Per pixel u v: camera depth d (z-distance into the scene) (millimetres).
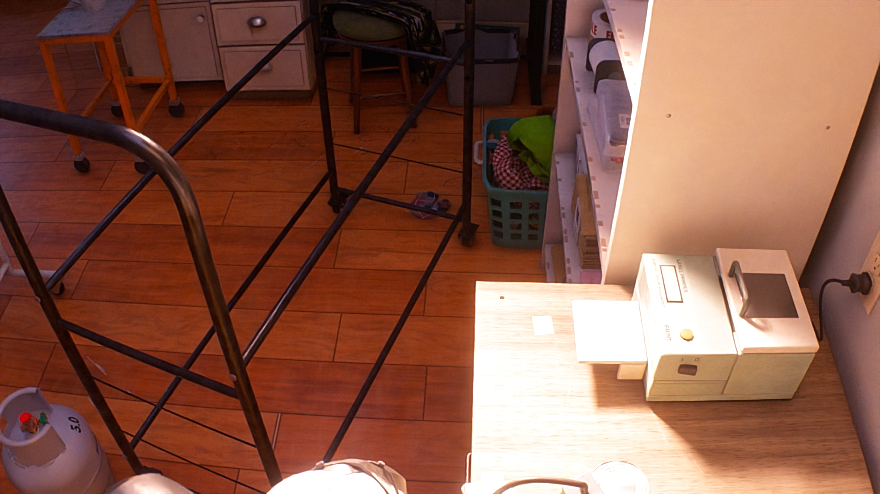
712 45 989
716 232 1224
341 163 2967
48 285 1404
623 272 1297
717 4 946
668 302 1099
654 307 1093
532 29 3493
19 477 1669
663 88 1044
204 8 3065
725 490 998
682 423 1084
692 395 1095
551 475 1030
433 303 2444
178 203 1002
